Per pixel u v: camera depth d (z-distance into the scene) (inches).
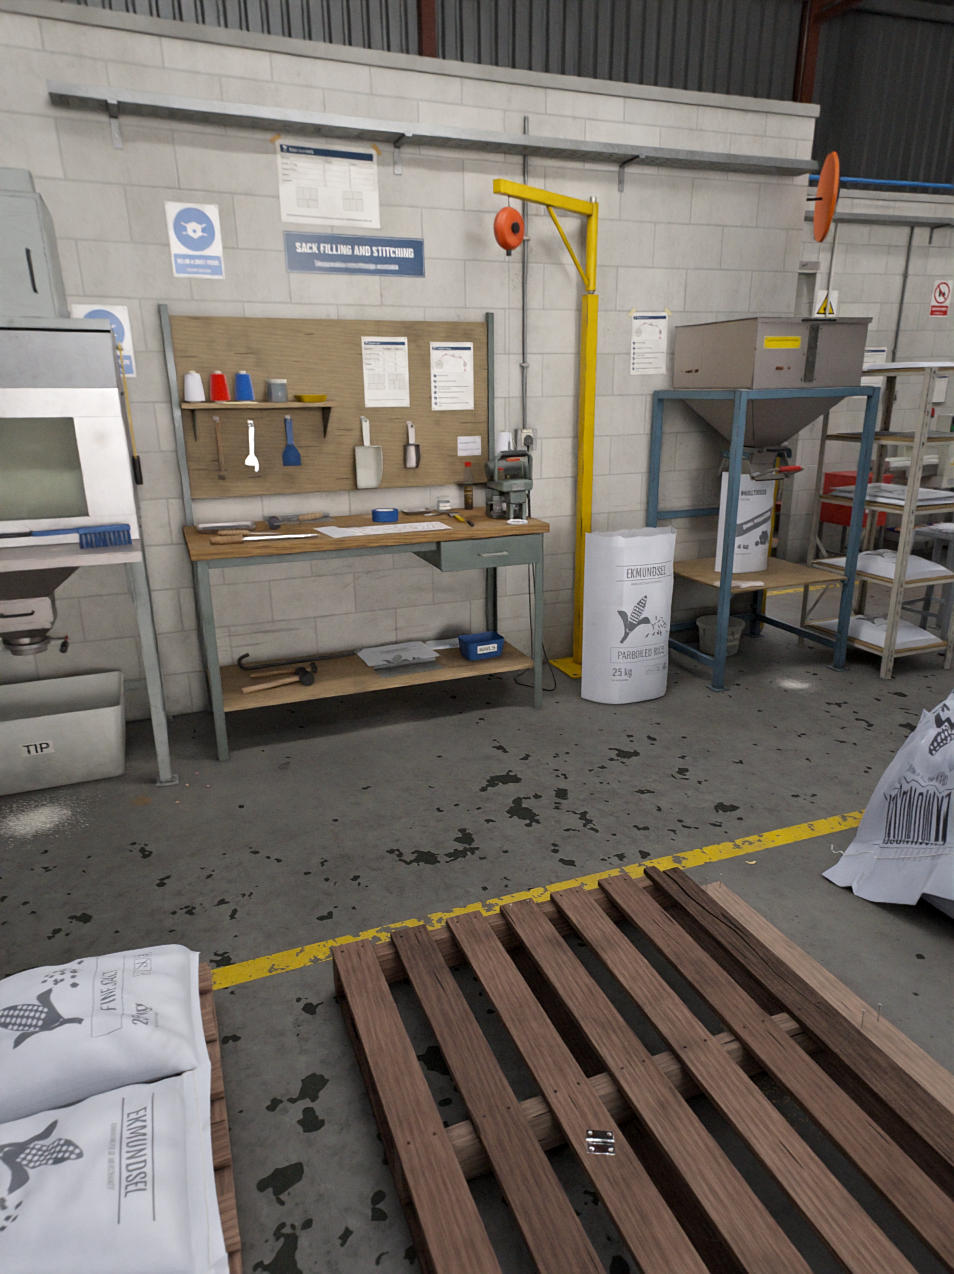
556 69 346.93
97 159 125.79
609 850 106.60
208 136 130.08
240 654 153.56
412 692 161.86
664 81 364.82
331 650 159.83
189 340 135.60
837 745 136.53
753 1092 64.55
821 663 175.74
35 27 119.41
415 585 162.55
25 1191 51.55
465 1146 61.51
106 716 124.64
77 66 122.15
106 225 128.32
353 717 150.05
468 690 162.55
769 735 140.54
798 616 210.61
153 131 127.38
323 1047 75.87
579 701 156.29
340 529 137.35
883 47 398.92
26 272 108.91
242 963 86.85
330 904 96.32
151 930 92.42
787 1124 61.88
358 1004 73.77
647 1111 62.91
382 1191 62.65
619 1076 65.99
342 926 92.42
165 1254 49.91
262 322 138.83
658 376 169.71
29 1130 56.00
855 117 405.00
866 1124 61.95
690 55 366.00
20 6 117.92
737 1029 70.62
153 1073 63.30
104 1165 53.00
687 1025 71.05
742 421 146.57
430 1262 57.00
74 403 108.39
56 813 117.99
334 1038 76.86
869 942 89.22
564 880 100.32
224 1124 61.73
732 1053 69.82
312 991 82.74
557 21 342.19
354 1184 63.22
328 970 85.61
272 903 96.70
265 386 141.66
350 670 148.63
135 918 94.54
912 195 248.64
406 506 157.53
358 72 135.27
